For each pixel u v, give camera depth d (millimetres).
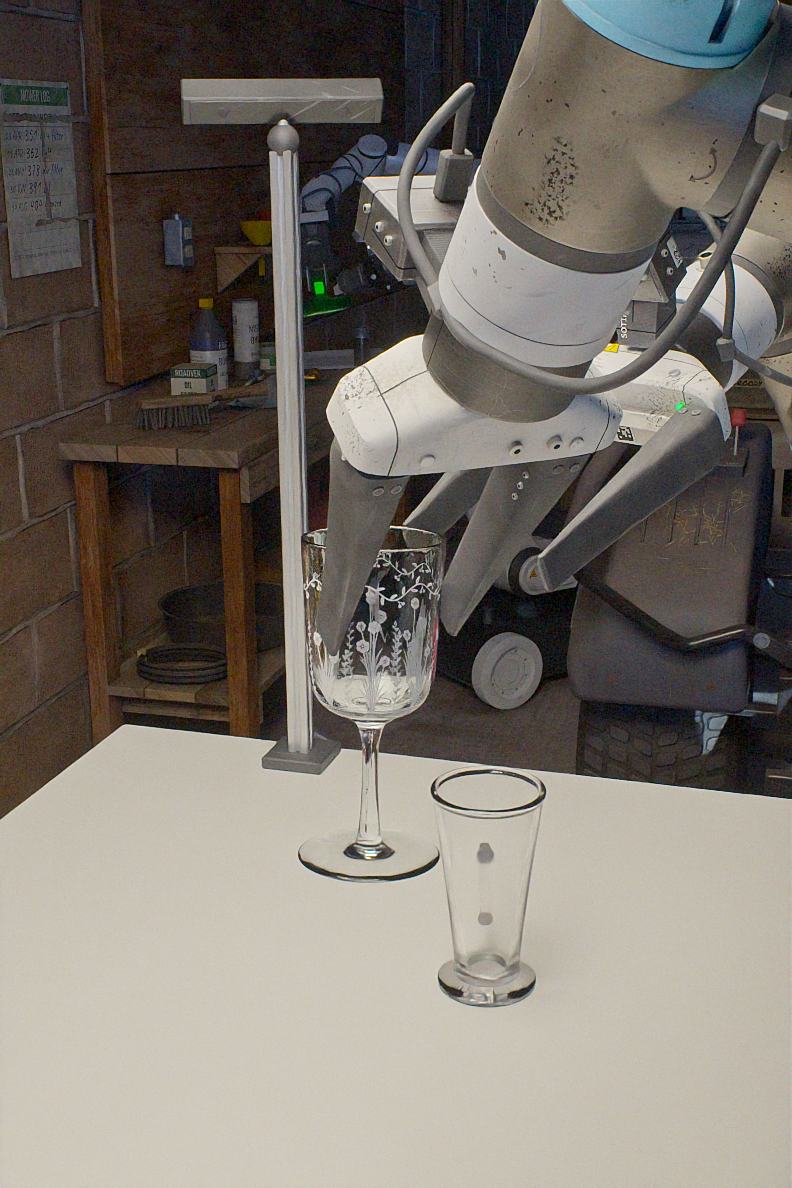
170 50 3574
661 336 445
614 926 1159
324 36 4612
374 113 1304
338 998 1066
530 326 490
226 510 3116
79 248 3317
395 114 5398
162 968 1107
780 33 428
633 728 2760
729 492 2678
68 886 1230
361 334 3920
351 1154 903
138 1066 991
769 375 798
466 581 650
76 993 1076
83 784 1424
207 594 3750
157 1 3489
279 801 1383
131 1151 908
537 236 467
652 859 1266
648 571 2582
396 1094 959
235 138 3992
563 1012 1047
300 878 1239
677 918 1170
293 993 1073
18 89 3028
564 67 429
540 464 584
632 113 429
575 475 594
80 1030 1031
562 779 1424
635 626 2557
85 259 3358
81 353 3369
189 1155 904
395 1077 976
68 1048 1011
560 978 1089
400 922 1168
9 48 2994
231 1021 1040
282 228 1324
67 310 3295
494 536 623
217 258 3915
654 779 2747
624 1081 970
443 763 1463
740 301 803
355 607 620
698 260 835
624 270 479
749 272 814
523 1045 1009
